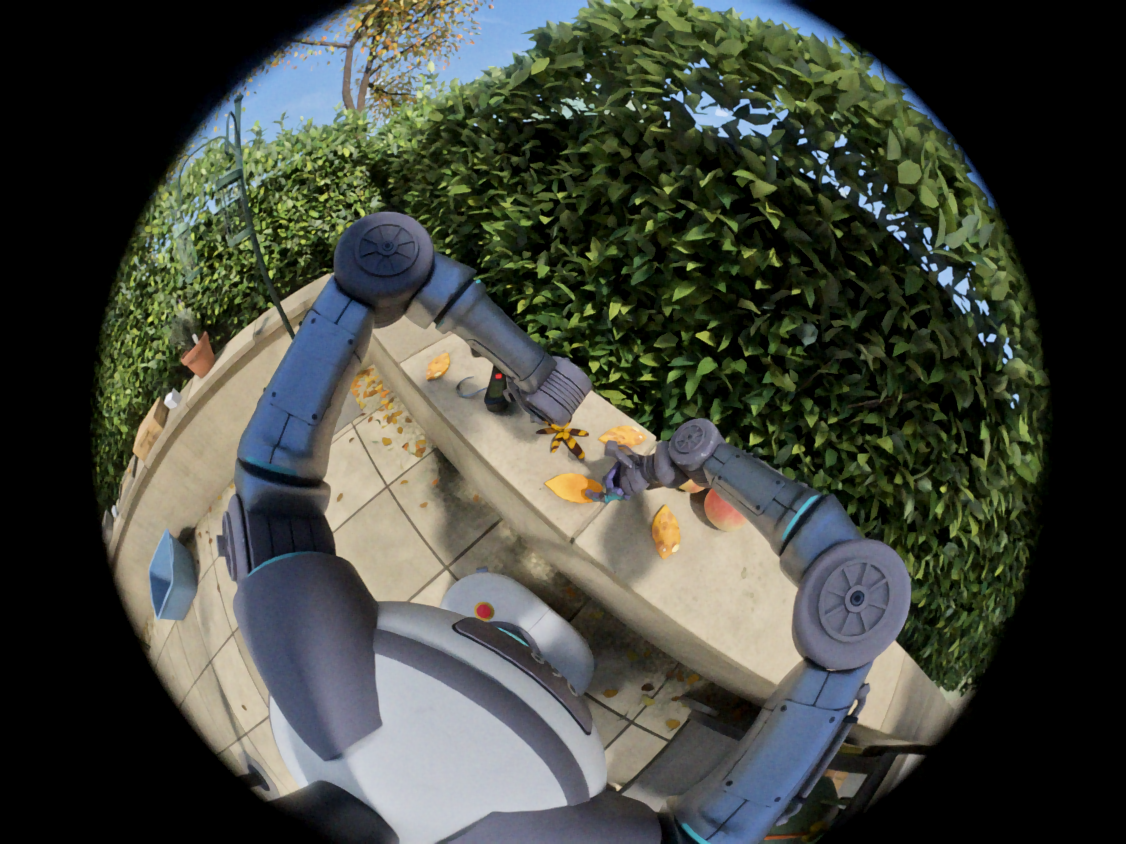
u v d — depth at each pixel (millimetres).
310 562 101
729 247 344
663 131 264
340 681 60
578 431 486
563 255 704
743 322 530
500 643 133
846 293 304
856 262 268
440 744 58
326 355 138
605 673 655
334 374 144
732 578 371
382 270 148
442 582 769
